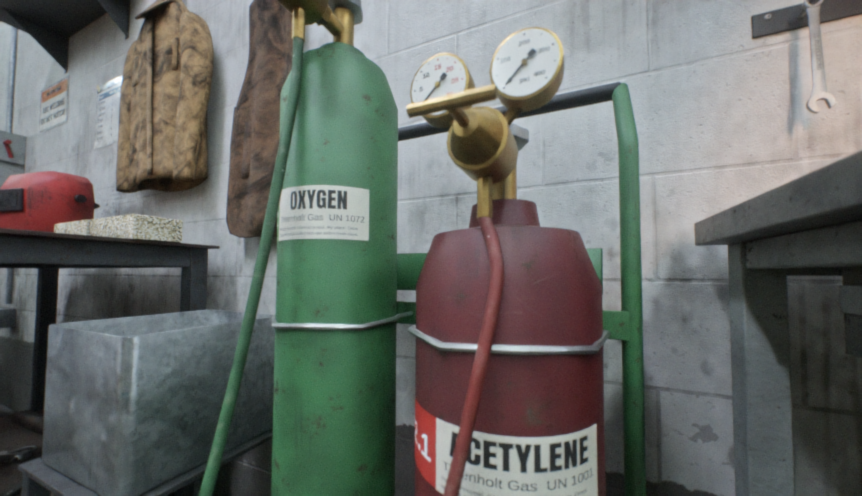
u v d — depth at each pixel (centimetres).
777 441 44.9
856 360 49.0
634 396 43.3
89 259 77.6
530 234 30.9
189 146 105.7
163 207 127.0
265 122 95.7
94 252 78.4
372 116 44.6
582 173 65.5
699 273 57.2
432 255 36.1
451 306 31.2
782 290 45.3
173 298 121.9
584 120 65.8
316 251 41.4
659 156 60.3
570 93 55.5
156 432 53.5
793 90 53.0
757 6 55.3
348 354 41.7
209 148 116.3
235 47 112.4
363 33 89.7
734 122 56.0
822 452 50.1
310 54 44.3
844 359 49.5
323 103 42.1
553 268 29.9
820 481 50.0
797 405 51.4
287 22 95.3
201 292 100.2
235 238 108.6
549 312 28.9
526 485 28.1
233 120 103.4
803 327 51.5
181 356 57.0
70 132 163.8
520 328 28.7
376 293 44.4
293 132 43.0
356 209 42.8
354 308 42.2
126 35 143.2
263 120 96.0
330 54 43.8
